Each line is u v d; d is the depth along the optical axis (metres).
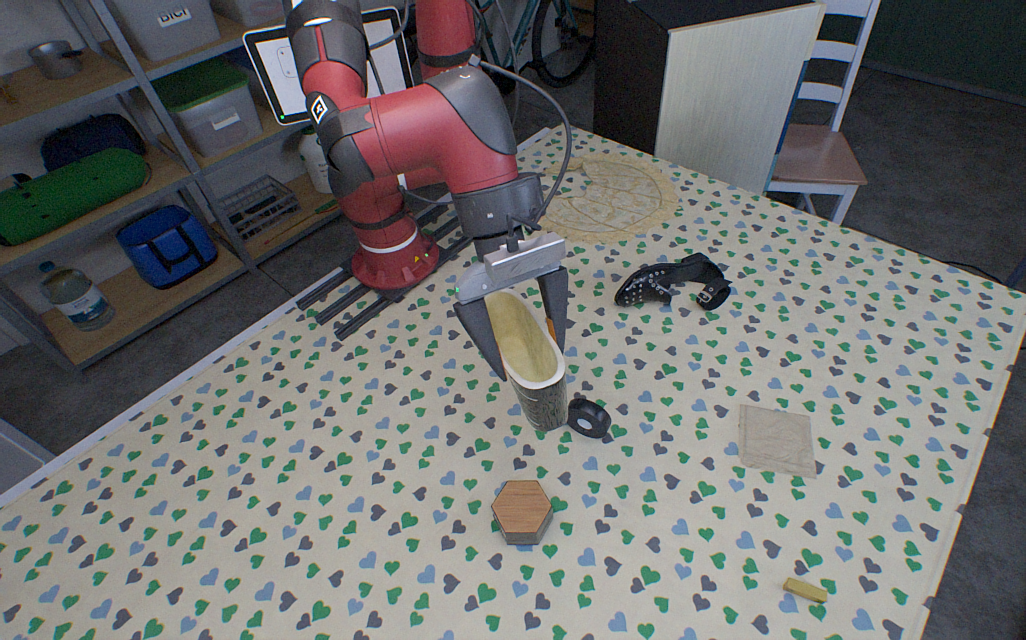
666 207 1.466
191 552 0.919
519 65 4.027
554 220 1.456
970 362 1.092
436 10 0.848
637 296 1.194
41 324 2.441
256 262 2.638
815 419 1.025
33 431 2.157
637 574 0.861
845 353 1.122
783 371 1.100
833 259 1.305
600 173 1.588
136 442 1.067
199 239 2.496
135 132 2.226
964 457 0.961
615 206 1.482
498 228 0.627
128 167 2.081
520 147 1.708
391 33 0.962
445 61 0.908
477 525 0.925
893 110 3.416
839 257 1.308
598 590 0.848
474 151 0.594
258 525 0.944
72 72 1.955
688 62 1.492
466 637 0.814
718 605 0.826
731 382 1.089
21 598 0.884
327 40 0.613
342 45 0.620
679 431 1.023
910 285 1.237
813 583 0.839
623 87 1.776
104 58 2.054
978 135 3.186
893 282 1.245
